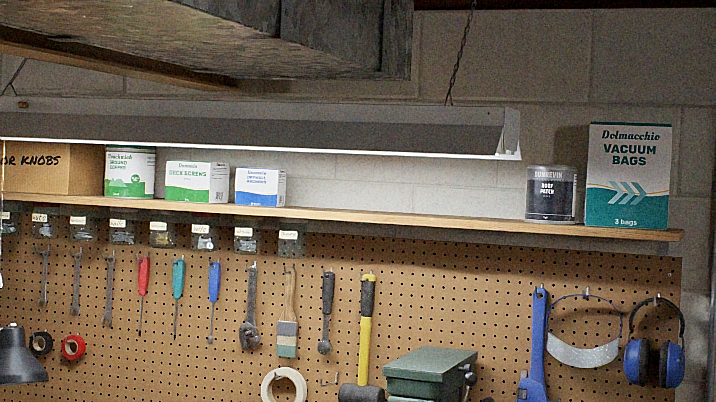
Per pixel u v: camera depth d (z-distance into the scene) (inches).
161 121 81.37
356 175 100.06
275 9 52.19
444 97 97.05
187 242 105.18
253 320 101.84
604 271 91.23
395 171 98.72
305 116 77.83
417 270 97.01
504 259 94.22
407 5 72.77
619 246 91.76
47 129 83.77
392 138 74.15
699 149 89.40
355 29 62.95
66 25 51.48
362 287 97.52
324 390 100.28
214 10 46.36
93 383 109.11
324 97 101.24
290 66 67.55
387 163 98.98
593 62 92.41
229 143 77.59
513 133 75.51
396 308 97.74
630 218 86.07
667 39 90.22
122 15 47.06
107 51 85.45
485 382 94.92
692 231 89.66
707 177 89.19
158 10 45.65
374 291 97.56
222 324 103.93
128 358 107.64
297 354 101.21
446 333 96.12
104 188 109.60
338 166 100.67
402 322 97.55
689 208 89.72
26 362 97.14
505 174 95.13
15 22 52.12
